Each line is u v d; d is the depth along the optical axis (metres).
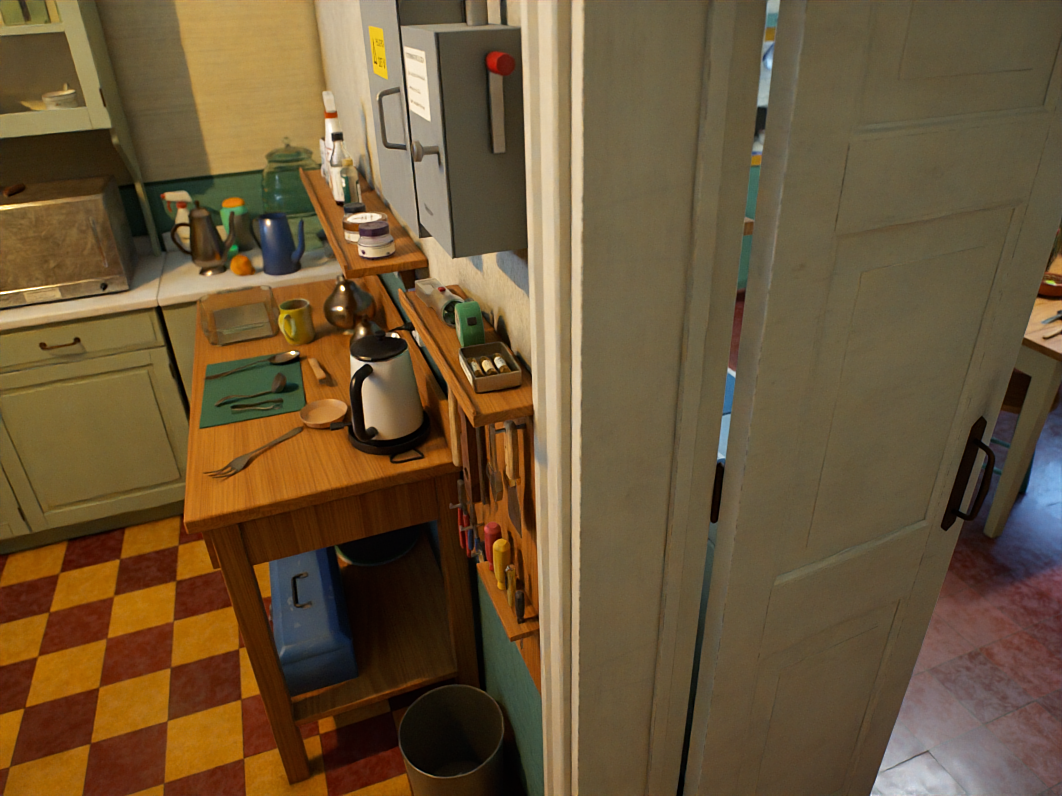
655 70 0.712
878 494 1.107
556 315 0.833
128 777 1.859
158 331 2.414
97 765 1.889
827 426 0.987
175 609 2.372
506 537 1.285
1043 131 0.902
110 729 1.983
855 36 0.725
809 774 1.451
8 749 1.931
